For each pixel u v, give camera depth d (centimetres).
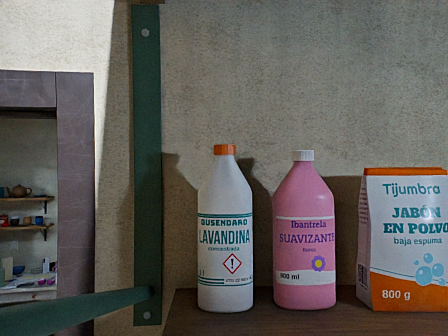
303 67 69.7
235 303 56.7
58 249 67.0
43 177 413.3
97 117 67.6
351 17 70.1
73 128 67.1
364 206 61.6
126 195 68.0
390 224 58.1
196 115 68.6
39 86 66.7
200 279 57.8
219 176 57.7
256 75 69.2
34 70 66.8
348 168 70.2
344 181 70.2
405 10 70.6
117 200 67.9
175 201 68.5
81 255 67.3
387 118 70.6
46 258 400.5
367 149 70.4
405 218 58.2
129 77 67.9
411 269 57.7
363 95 70.3
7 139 411.1
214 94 68.8
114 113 67.8
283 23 69.4
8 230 411.7
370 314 56.8
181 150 68.5
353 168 70.3
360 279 62.1
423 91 70.9
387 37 70.5
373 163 70.5
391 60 70.6
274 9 69.3
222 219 56.5
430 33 70.9
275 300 59.6
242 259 56.9
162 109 68.3
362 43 70.3
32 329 23.1
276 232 58.9
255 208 69.3
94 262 67.4
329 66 69.9
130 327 68.2
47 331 25.5
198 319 54.8
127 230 68.0
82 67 67.5
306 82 69.7
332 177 70.1
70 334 67.3
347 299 62.6
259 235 69.4
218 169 58.2
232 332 50.7
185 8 68.4
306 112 69.7
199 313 56.9
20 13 66.9
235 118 69.0
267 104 69.3
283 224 57.9
